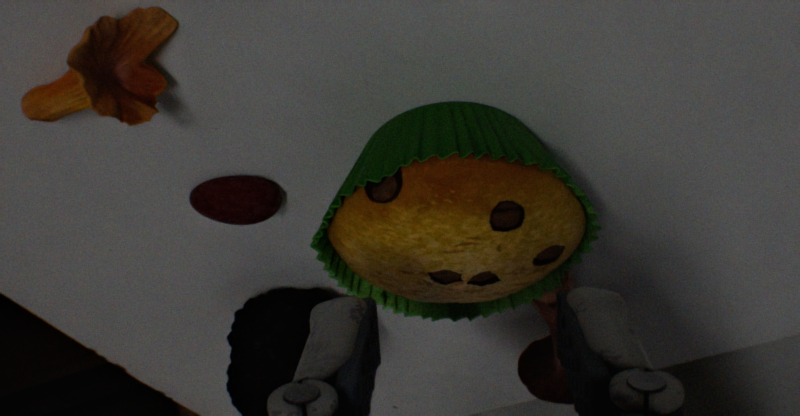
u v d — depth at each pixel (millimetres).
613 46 227
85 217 274
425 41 225
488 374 356
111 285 302
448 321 325
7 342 635
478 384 362
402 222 221
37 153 252
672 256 298
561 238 231
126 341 330
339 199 225
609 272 304
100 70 218
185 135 248
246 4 214
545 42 226
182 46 224
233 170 260
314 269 298
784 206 279
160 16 214
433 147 217
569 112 245
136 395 611
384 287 250
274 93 237
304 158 256
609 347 160
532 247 229
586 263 300
